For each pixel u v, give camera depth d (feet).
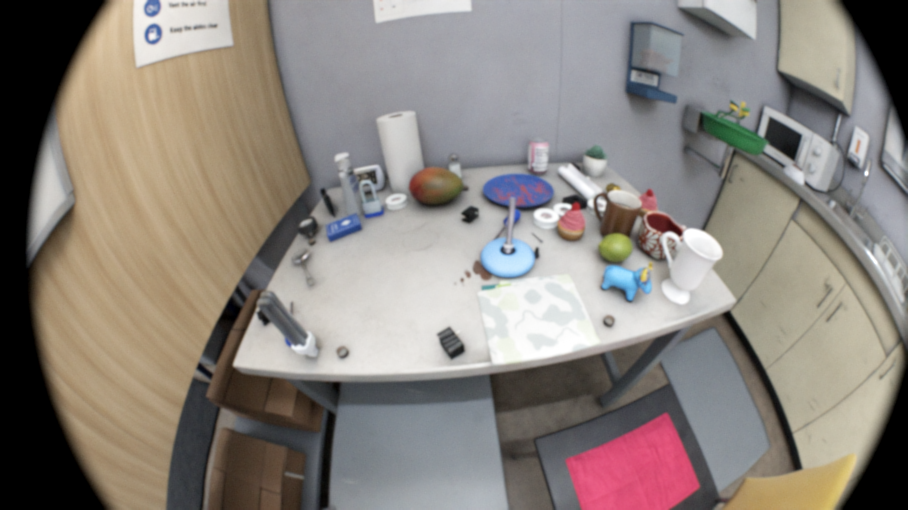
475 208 2.070
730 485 1.483
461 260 1.747
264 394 2.043
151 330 0.655
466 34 1.982
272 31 1.549
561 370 3.457
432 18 1.839
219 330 3.685
